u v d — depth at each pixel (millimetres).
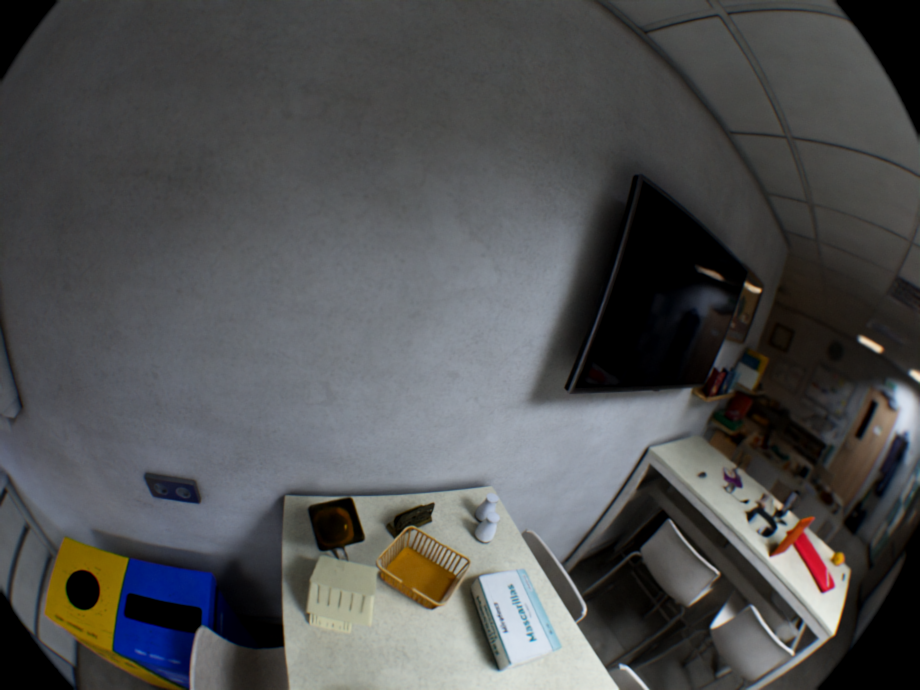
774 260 1295
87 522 500
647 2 385
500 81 504
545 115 561
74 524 477
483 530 706
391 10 382
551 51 499
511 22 449
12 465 308
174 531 638
